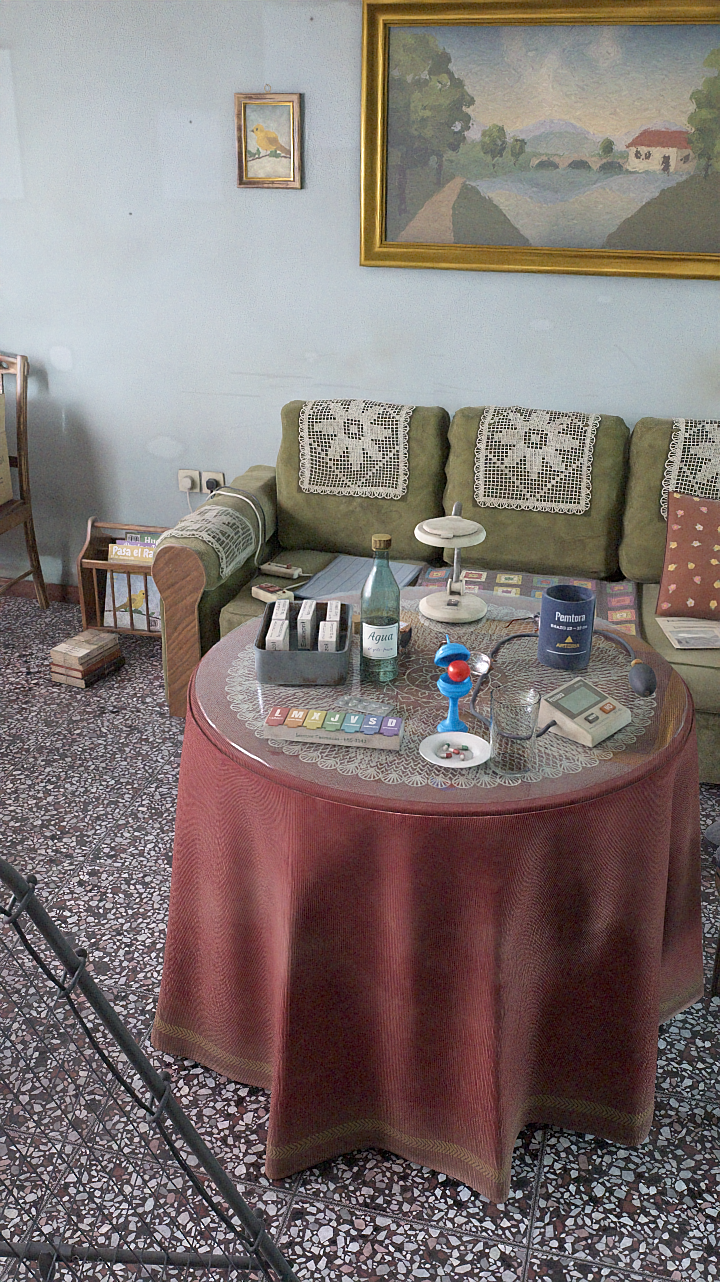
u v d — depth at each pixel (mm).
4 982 2468
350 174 3565
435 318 3671
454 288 3621
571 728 1901
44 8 3600
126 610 3982
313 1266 1862
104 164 3744
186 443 4056
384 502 3544
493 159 3436
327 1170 2033
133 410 4057
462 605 2390
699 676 2959
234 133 3604
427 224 3556
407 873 1774
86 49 3617
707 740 3061
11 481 4293
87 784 3211
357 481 3552
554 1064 2041
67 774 3259
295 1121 1976
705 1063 2277
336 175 3577
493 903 1779
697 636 3079
